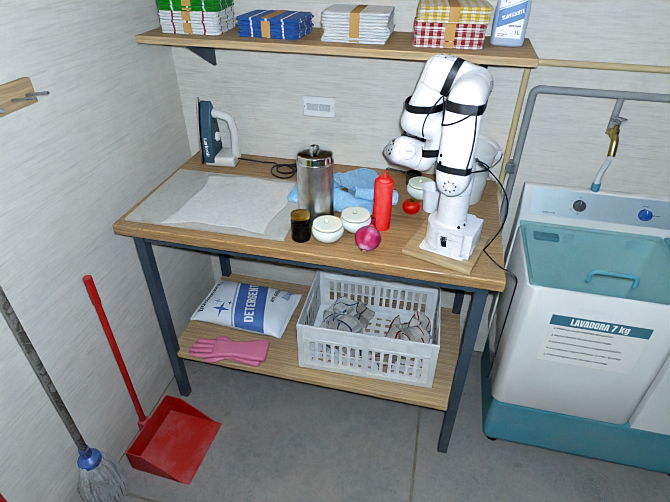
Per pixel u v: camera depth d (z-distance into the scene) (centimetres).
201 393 197.4
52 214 126.0
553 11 135.0
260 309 189.4
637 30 132.8
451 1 129.0
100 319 142.9
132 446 167.5
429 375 164.5
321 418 187.8
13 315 109.6
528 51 125.7
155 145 167.6
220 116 167.4
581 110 148.3
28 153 115.9
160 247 180.1
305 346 169.4
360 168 171.3
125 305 163.5
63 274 133.0
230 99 174.8
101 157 141.5
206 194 156.3
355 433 182.3
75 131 129.9
